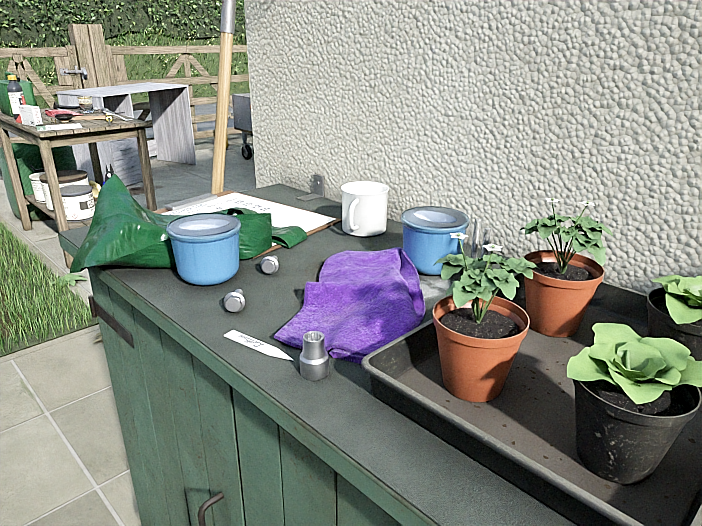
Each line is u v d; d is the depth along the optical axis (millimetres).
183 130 5192
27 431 1776
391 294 630
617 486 415
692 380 380
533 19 721
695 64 604
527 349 593
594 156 713
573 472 428
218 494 773
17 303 2588
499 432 469
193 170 5078
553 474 379
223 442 719
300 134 1145
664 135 646
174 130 5239
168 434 885
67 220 3023
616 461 404
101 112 3325
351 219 878
